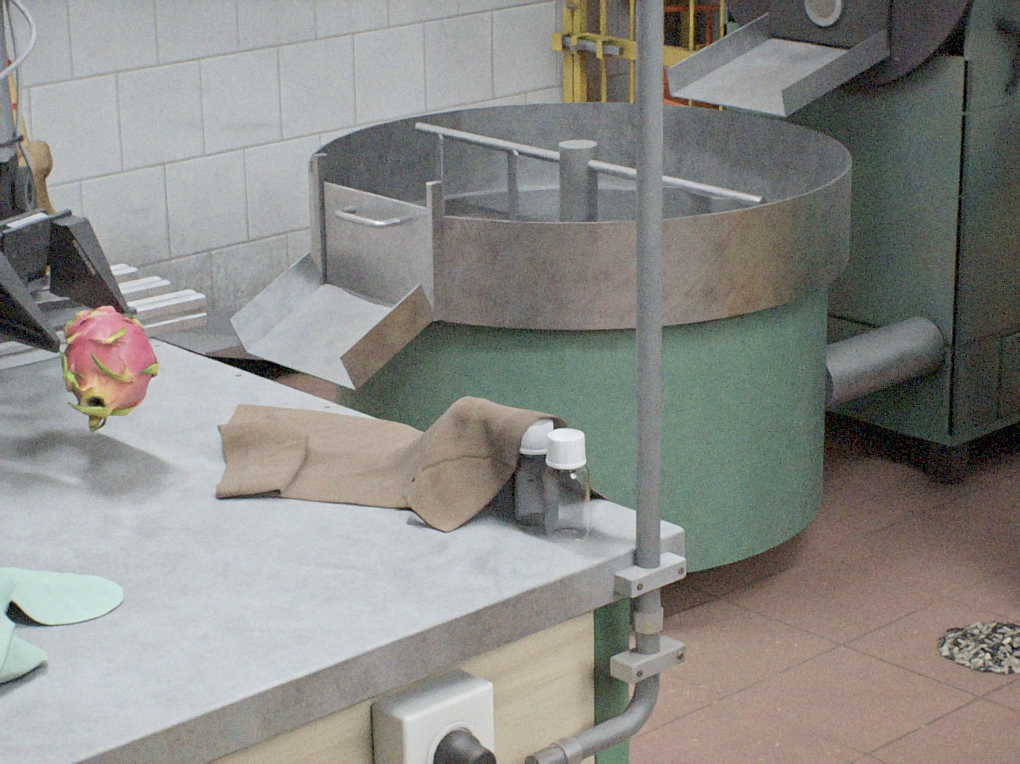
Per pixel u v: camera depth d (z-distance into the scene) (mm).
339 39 5081
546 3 5467
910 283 4097
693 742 3246
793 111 3851
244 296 5059
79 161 4706
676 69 4014
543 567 1754
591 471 3471
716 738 3256
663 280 3365
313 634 1647
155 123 4808
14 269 2005
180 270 4930
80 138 4695
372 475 1931
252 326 3518
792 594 3720
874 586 3745
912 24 3940
